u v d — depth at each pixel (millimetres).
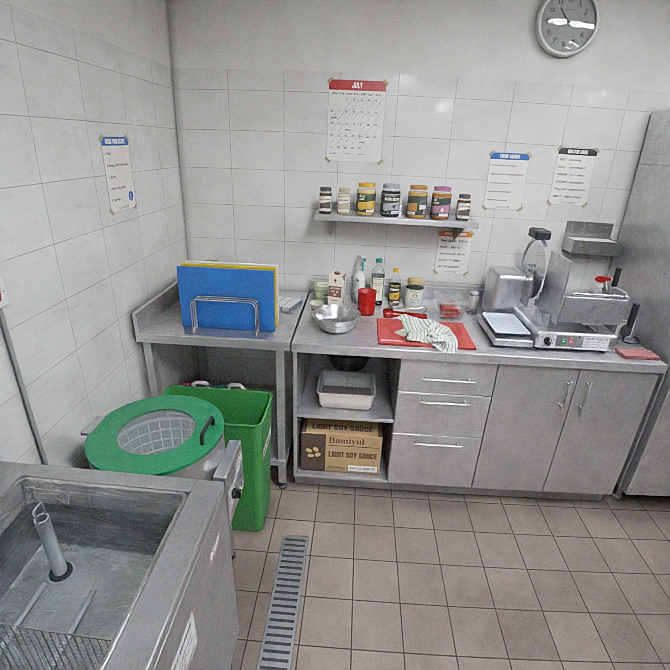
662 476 2125
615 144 2216
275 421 2556
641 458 2088
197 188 2434
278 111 2251
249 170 2379
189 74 2200
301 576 1839
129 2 1740
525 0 1987
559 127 2202
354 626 1650
